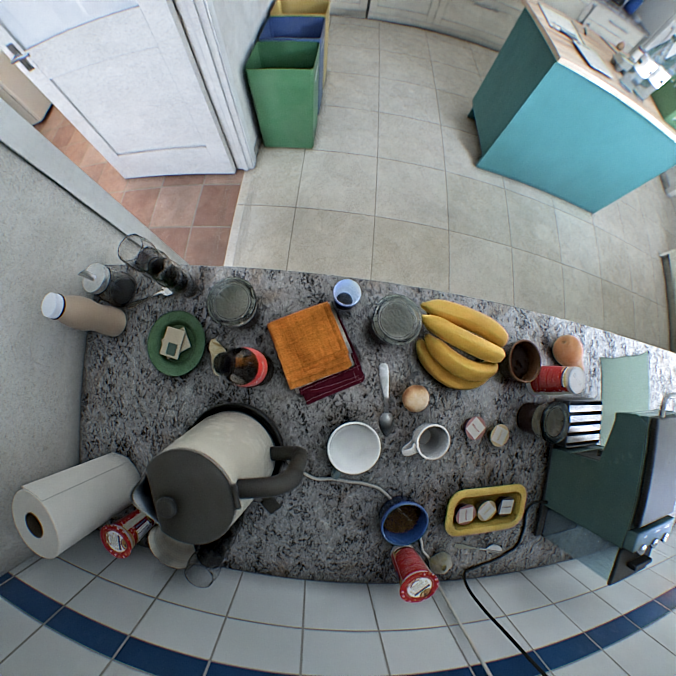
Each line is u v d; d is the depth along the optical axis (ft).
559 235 4.656
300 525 1.586
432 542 1.576
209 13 1.691
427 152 4.723
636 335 4.568
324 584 1.535
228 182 4.707
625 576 0.831
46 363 1.302
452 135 4.744
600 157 3.118
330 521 1.586
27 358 1.154
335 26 4.919
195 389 1.619
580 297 4.604
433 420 1.606
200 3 1.544
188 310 1.636
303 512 1.589
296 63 3.378
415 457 1.599
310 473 1.598
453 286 4.615
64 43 1.519
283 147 4.732
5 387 1.011
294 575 1.572
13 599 0.725
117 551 1.227
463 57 4.873
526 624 1.026
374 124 4.751
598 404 1.482
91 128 3.115
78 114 2.743
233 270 1.643
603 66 1.703
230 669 0.824
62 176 1.098
